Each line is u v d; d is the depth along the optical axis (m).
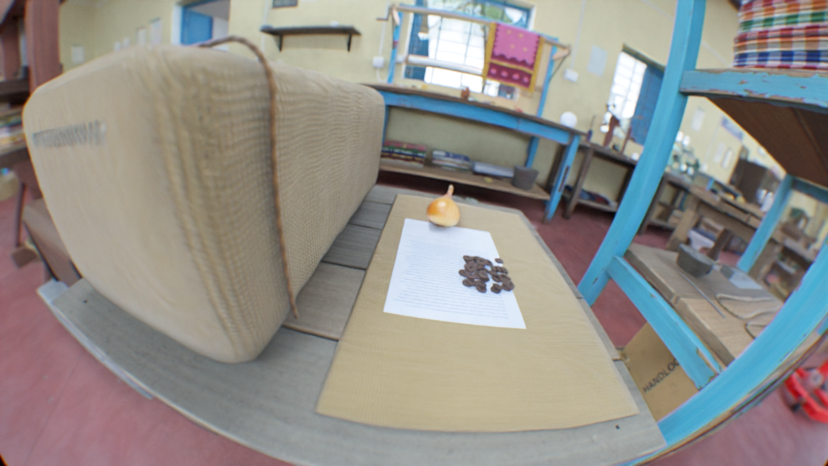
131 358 0.151
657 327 0.267
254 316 0.176
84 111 0.073
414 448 0.168
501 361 0.263
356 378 0.222
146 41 1.831
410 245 0.475
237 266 0.148
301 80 0.201
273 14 1.856
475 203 0.764
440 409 0.203
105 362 0.282
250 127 0.139
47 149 0.083
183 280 0.128
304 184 0.244
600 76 1.938
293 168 0.210
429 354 0.263
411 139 2.445
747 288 0.309
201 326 0.153
